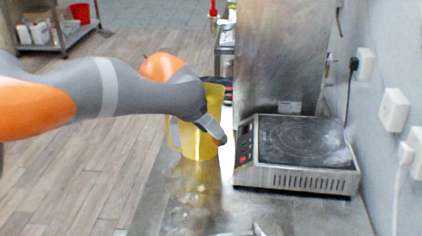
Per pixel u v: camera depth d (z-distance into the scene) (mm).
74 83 684
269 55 1309
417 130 779
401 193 908
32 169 2561
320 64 1304
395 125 911
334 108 1607
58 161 2633
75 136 2906
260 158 1160
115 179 2447
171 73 843
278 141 1238
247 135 1313
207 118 990
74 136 2905
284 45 1283
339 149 1194
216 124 999
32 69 4075
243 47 1305
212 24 1357
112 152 2710
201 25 5378
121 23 5527
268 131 1292
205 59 4247
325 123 1331
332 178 1118
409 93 890
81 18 4929
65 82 671
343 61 1501
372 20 1180
